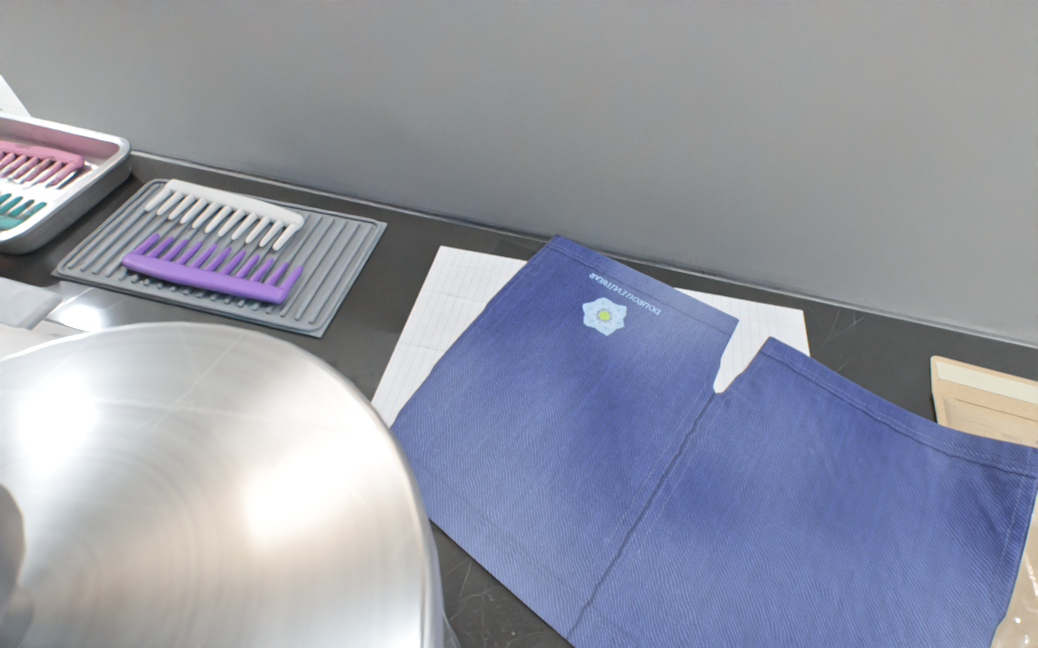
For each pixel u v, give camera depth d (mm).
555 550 300
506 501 317
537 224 718
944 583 290
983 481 316
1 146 522
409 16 550
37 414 92
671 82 522
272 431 92
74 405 93
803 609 283
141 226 462
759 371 377
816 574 293
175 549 77
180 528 79
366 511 86
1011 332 626
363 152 706
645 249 695
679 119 547
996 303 597
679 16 477
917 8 423
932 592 288
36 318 244
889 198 544
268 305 411
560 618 279
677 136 561
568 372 375
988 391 371
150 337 108
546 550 300
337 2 561
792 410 358
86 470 84
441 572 295
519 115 597
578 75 544
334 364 381
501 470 329
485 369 376
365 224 471
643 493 321
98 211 483
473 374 373
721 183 586
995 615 276
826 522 311
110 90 759
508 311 409
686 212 628
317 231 465
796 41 464
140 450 87
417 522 86
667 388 368
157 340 107
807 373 376
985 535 299
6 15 712
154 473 85
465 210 738
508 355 384
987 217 529
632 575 292
